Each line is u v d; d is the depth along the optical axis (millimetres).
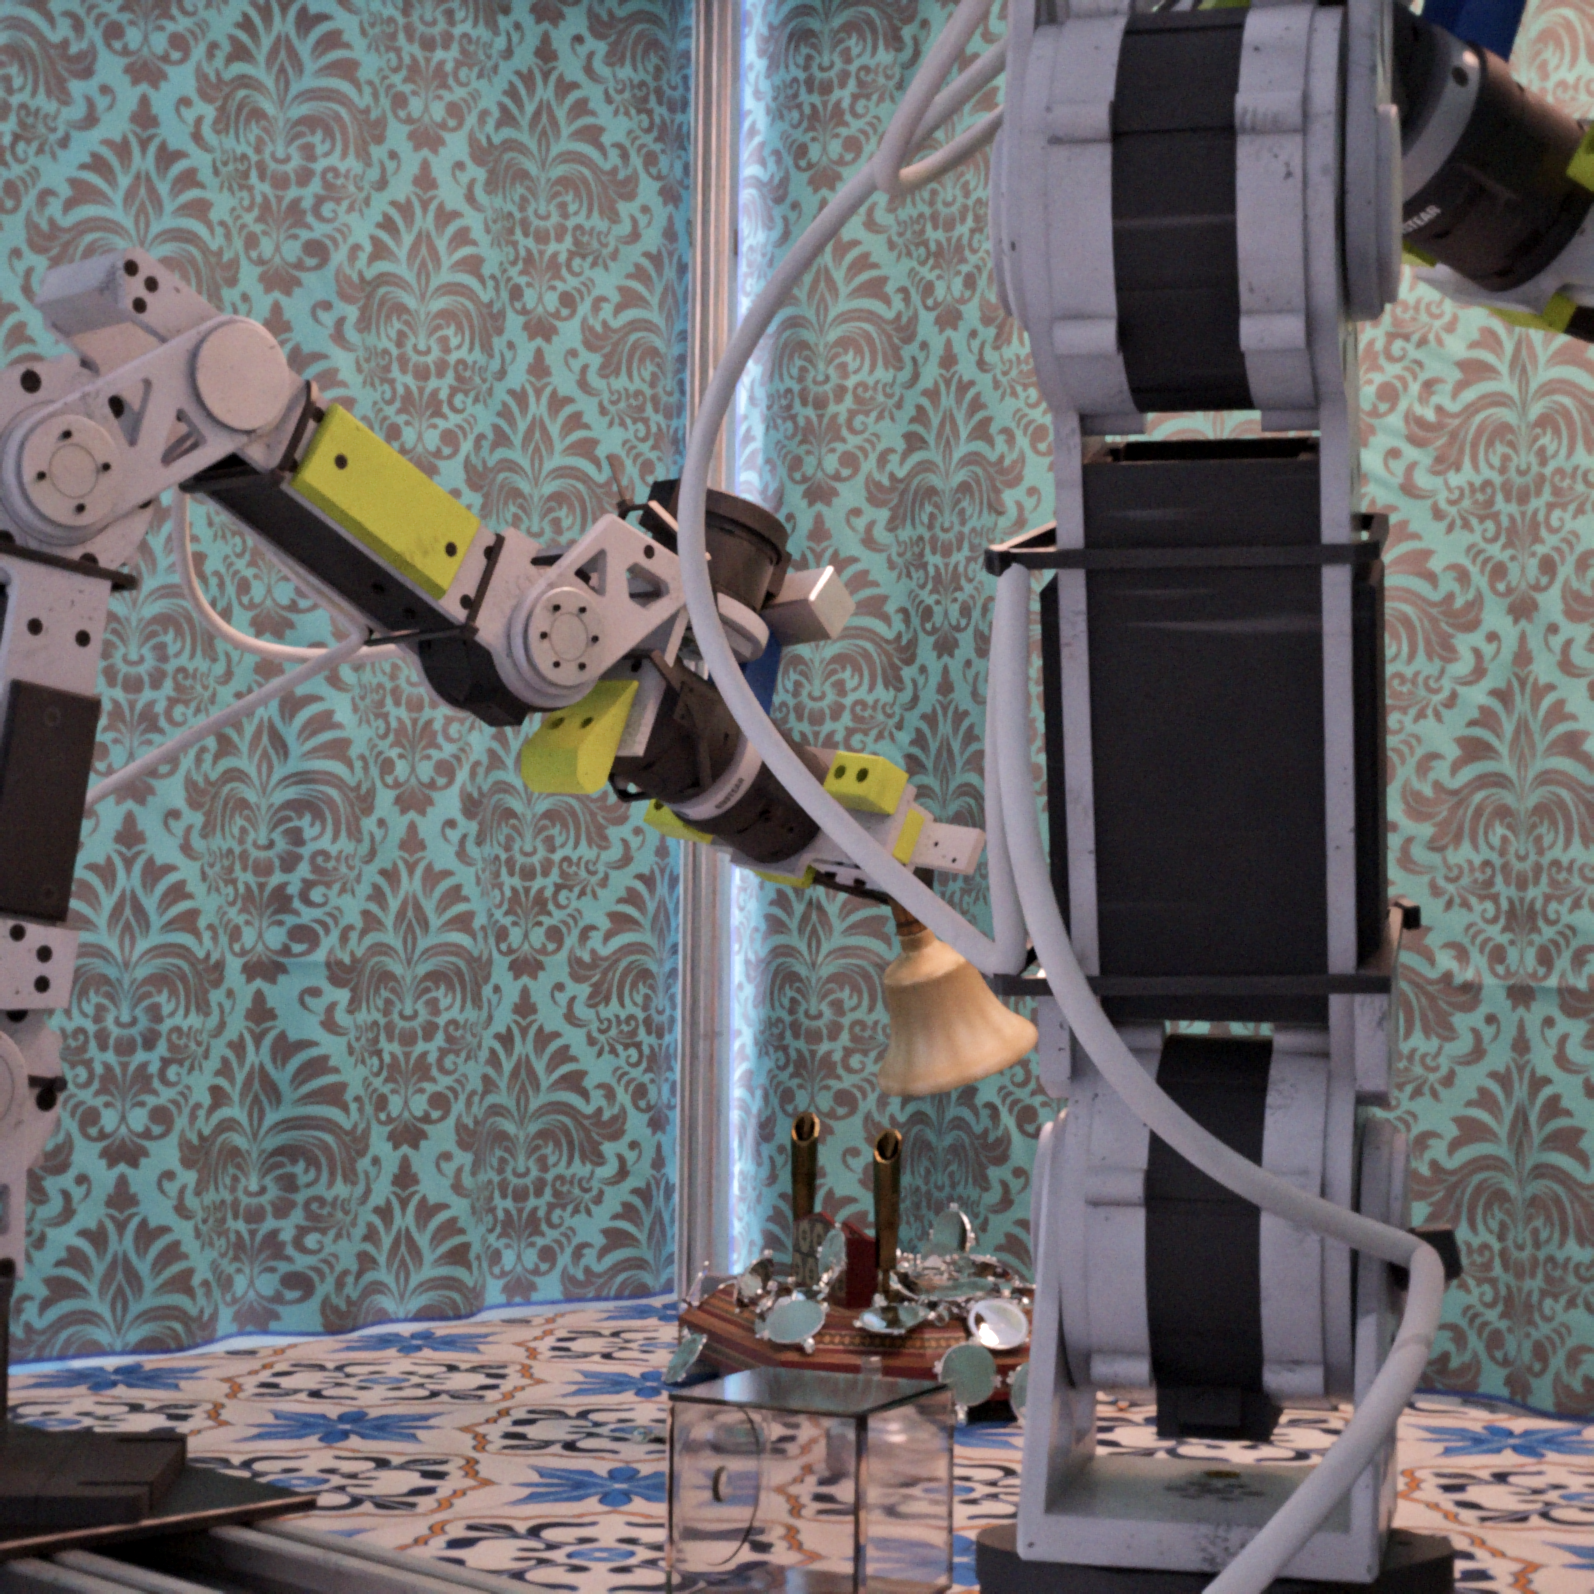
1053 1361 680
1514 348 1595
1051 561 670
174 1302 1692
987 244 1840
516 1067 1903
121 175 1694
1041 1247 692
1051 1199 696
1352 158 624
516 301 1908
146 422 1157
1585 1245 1532
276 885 1771
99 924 1678
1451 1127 1609
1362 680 666
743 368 830
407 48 1839
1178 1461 730
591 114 1943
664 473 1975
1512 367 1597
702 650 778
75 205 1678
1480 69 909
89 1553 1135
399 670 1829
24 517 1126
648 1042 1954
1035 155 623
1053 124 617
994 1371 1493
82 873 1672
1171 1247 671
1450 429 1623
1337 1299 665
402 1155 1826
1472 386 1617
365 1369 1646
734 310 2830
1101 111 615
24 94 1654
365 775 1801
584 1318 1855
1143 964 691
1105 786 683
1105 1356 683
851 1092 1908
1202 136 615
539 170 1921
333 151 1790
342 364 1788
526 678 1283
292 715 1775
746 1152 1965
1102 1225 675
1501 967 1594
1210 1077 687
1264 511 660
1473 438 1616
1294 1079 682
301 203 1785
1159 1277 672
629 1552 1196
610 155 1952
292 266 1783
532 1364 1671
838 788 1389
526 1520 1255
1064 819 689
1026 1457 672
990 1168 1796
